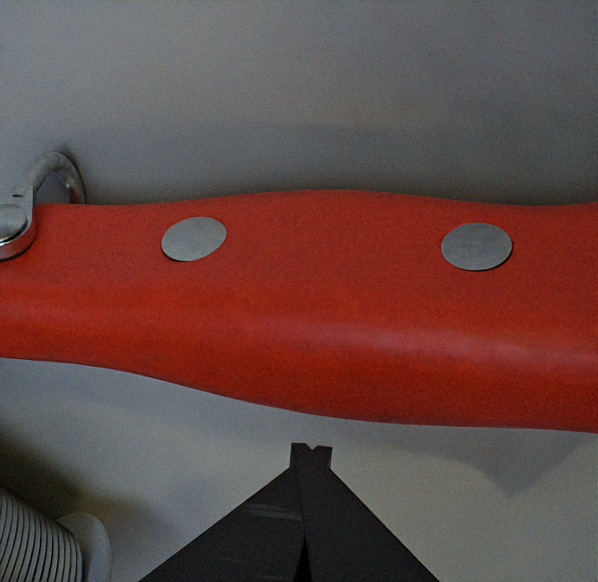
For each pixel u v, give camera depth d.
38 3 0.170
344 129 0.175
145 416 0.230
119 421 0.233
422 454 0.222
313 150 0.179
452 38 0.161
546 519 0.228
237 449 0.232
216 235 0.162
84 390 0.229
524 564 0.239
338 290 0.149
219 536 0.102
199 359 0.156
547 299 0.144
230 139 0.180
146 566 0.268
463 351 0.144
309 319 0.148
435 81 0.166
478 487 0.225
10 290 0.164
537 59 0.161
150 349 0.158
